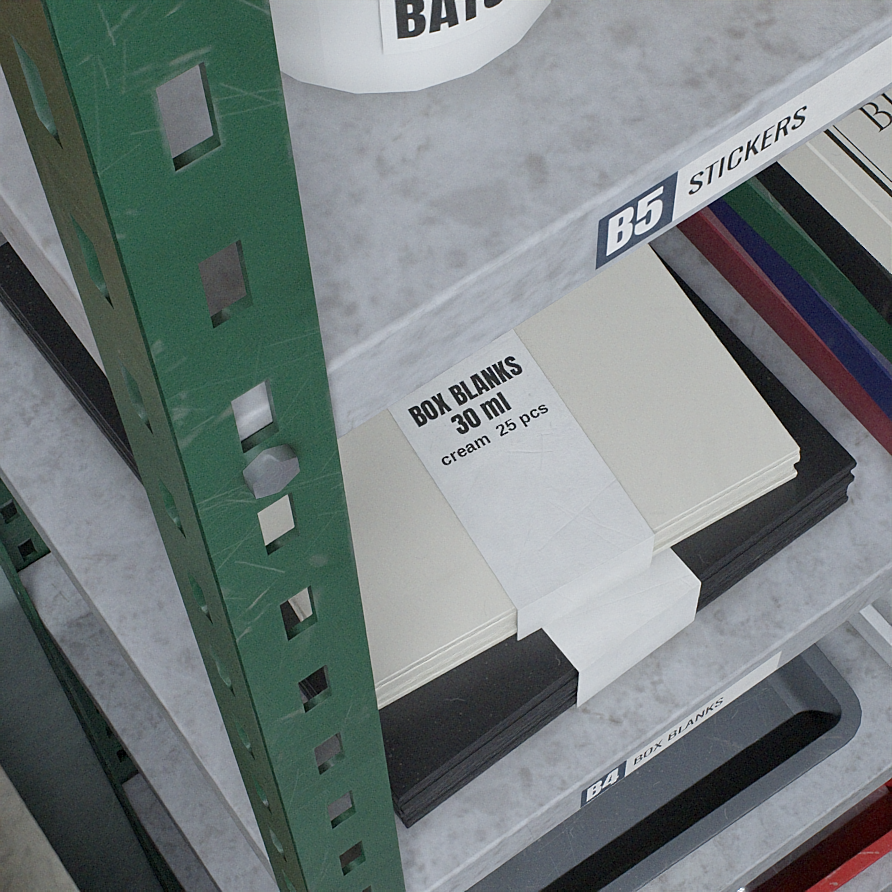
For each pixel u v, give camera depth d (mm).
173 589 861
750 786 1149
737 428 816
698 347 833
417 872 805
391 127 473
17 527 1228
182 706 838
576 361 832
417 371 470
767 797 1147
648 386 826
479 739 791
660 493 804
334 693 578
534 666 804
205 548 471
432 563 793
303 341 423
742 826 1182
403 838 811
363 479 810
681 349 833
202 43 334
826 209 813
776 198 846
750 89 475
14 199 466
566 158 468
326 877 698
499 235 459
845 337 856
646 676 839
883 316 820
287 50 472
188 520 470
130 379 440
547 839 1177
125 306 388
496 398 823
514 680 801
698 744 1200
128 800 1547
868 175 790
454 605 785
